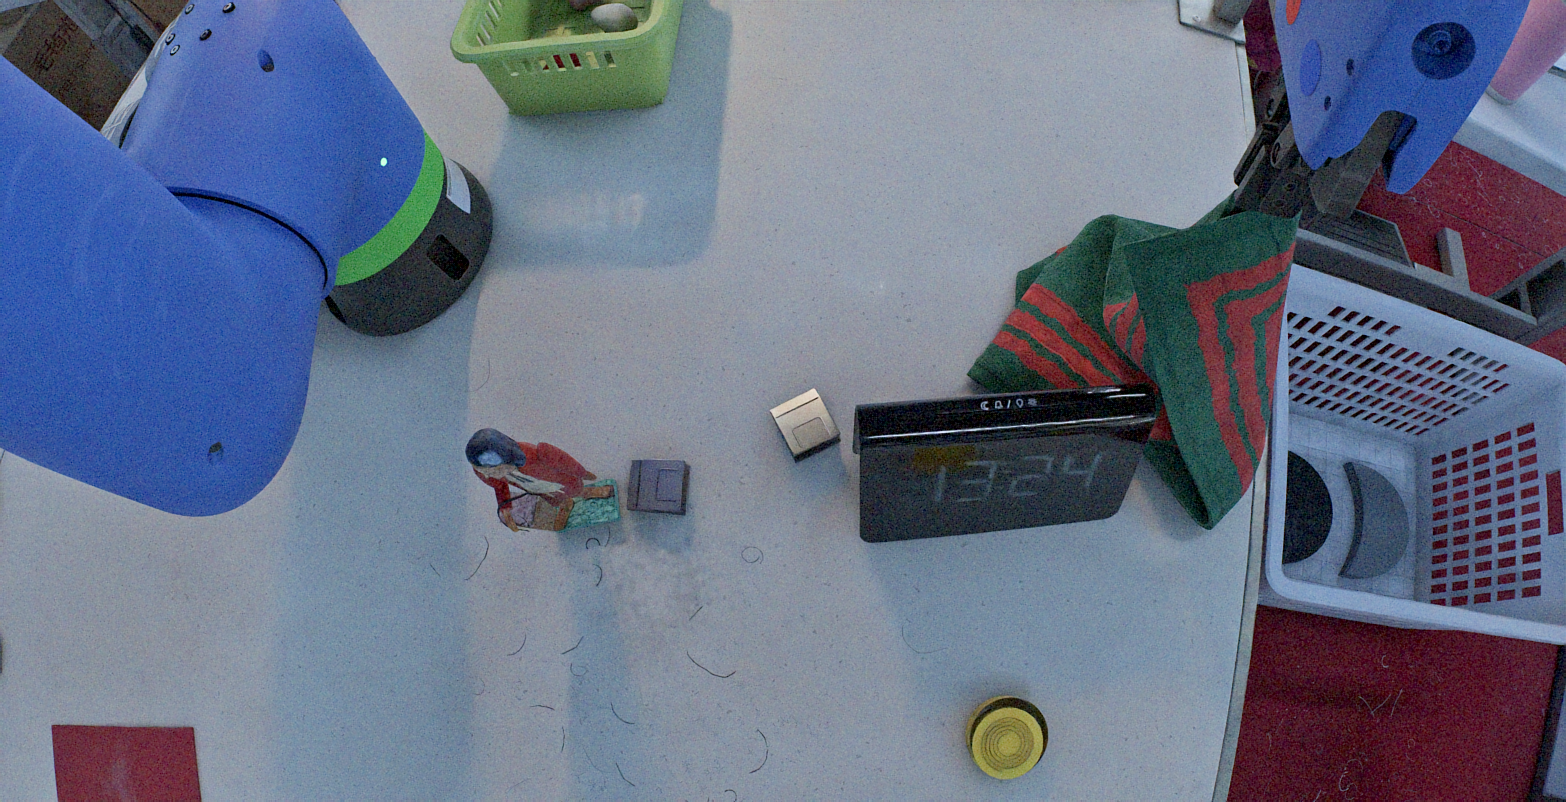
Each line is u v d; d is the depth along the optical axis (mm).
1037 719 400
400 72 575
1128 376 449
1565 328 1285
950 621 420
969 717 402
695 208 513
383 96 369
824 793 391
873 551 435
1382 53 163
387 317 470
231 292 242
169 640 419
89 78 1309
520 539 442
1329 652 1099
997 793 387
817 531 440
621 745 402
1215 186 513
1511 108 565
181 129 251
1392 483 1185
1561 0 430
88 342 167
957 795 388
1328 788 1021
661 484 437
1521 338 1054
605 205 517
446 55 578
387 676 414
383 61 582
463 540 442
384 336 490
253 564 438
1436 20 144
